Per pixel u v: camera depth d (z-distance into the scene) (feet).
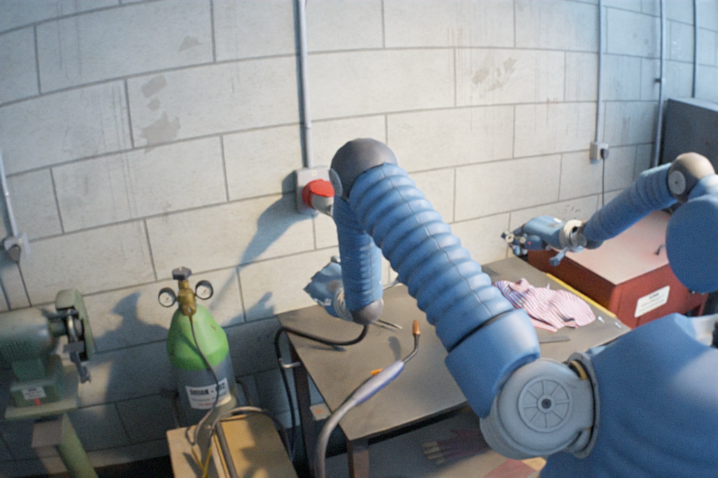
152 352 5.045
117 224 4.482
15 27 3.453
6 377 4.414
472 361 2.032
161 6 3.969
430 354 4.486
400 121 5.269
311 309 5.279
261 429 4.501
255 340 5.479
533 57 5.634
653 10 6.182
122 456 5.299
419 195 2.528
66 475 5.068
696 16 6.547
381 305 3.781
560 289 5.414
